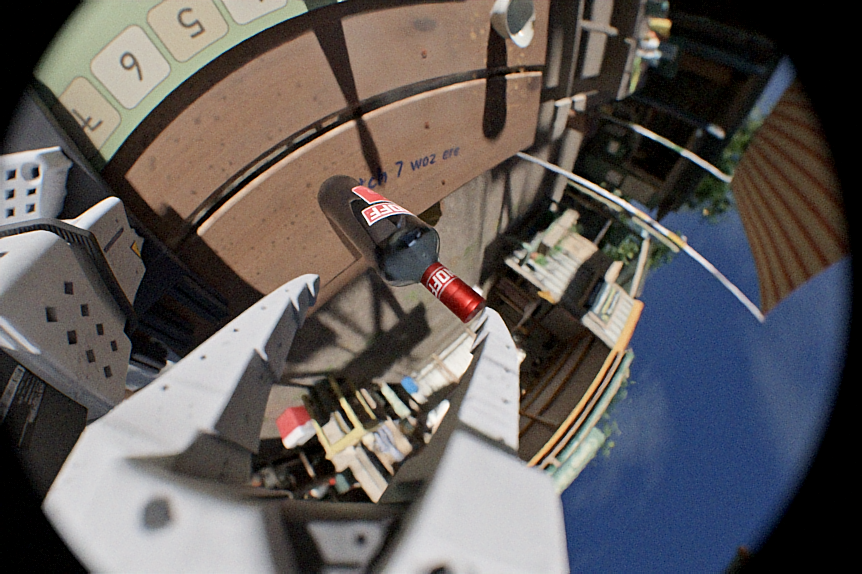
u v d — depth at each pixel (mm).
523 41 119
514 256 2703
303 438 1690
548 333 4285
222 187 99
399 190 206
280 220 144
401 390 3780
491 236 2309
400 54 107
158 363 97
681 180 1613
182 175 74
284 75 79
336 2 58
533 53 162
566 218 2531
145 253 63
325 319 1343
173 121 53
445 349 4739
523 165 1761
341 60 91
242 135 88
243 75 64
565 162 2535
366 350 2055
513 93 199
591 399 1644
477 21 107
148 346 93
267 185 120
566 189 3509
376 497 1623
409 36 99
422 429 3881
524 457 1850
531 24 105
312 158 130
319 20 64
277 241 153
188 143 67
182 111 54
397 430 2155
